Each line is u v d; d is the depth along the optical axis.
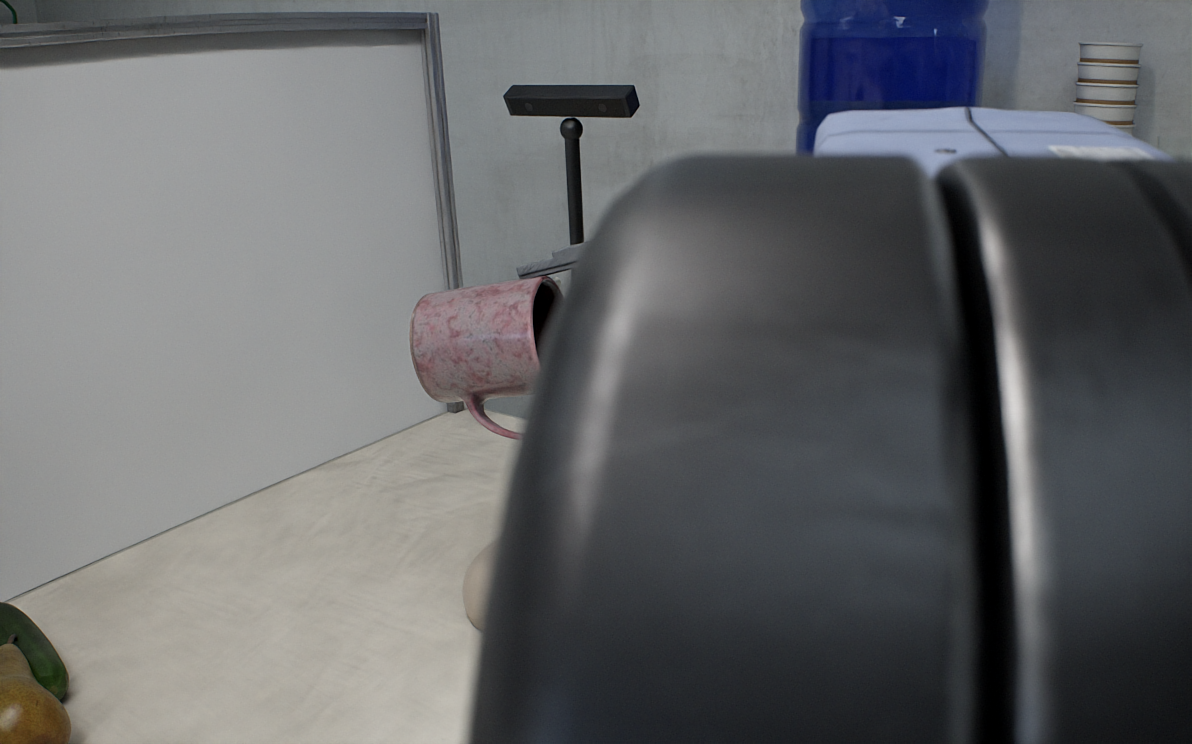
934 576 0.052
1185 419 0.055
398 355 1.285
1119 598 0.050
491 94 2.081
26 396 0.884
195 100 0.981
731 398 0.059
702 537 0.055
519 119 2.056
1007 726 0.051
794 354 0.061
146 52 0.923
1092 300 0.061
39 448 0.903
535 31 1.962
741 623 0.053
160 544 1.012
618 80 1.880
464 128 2.158
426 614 0.880
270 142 1.067
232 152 1.030
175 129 0.969
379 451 1.246
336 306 1.185
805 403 0.059
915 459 0.055
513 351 0.670
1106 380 0.057
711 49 1.744
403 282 1.270
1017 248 0.066
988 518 0.058
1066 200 0.072
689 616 0.053
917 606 0.052
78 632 0.847
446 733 0.724
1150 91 1.353
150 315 0.984
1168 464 0.053
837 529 0.054
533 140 2.051
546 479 0.059
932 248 0.067
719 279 0.067
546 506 0.058
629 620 0.054
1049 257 0.065
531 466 0.061
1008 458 0.056
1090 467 0.054
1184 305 0.060
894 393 0.058
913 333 0.061
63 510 0.935
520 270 0.715
